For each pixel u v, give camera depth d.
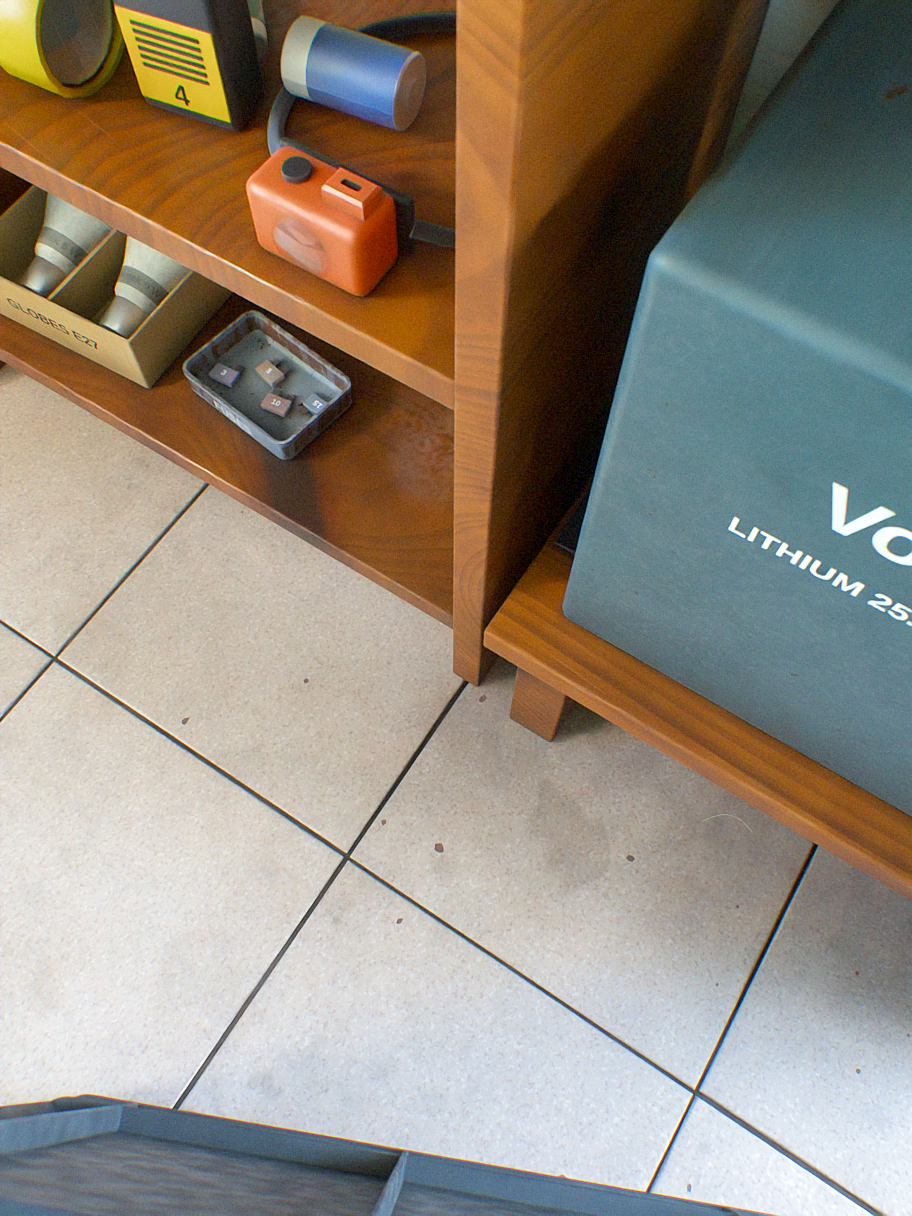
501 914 0.637
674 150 0.429
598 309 0.455
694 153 0.461
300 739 0.685
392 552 0.645
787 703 0.486
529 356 0.398
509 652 0.560
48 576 0.737
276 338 0.705
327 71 0.443
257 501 0.661
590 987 0.619
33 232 0.730
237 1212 0.369
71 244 0.701
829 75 0.341
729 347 0.317
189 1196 0.385
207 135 0.467
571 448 0.560
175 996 0.615
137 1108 0.550
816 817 0.514
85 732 0.686
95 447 0.785
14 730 0.687
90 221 0.699
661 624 0.495
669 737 0.531
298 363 0.704
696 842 0.658
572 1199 0.533
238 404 0.690
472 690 0.702
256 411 0.687
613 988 0.619
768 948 0.631
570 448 0.558
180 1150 0.511
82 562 0.742
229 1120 0.576
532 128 0.286
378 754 0.681
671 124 0.405
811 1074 0.599
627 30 0.311
